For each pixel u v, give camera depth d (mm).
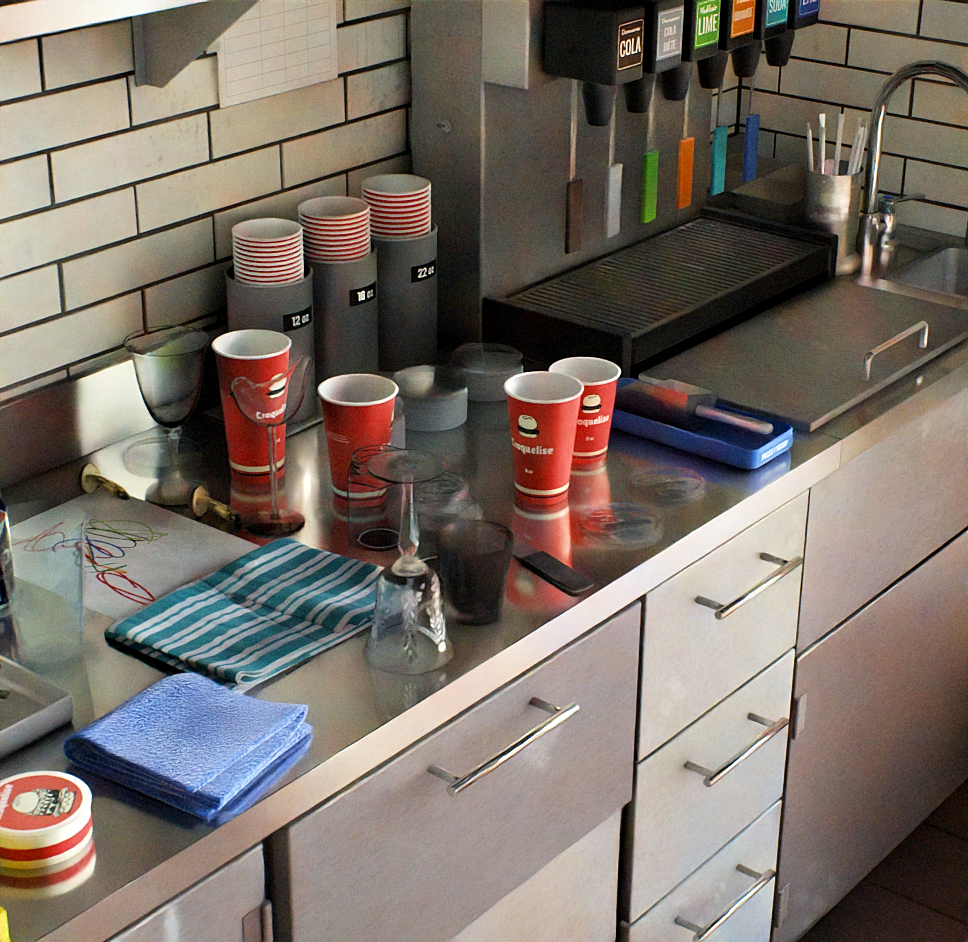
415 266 2495
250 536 2121
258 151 2432
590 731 2081
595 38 2397
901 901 2984
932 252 3044
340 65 2505
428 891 1913
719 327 2727
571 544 2110
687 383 2499
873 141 2951
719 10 2546
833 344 2631
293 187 2504
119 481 2247
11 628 1931
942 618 2812
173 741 1710
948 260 3074
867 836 2815
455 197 2594
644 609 2112
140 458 2306
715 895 2456
